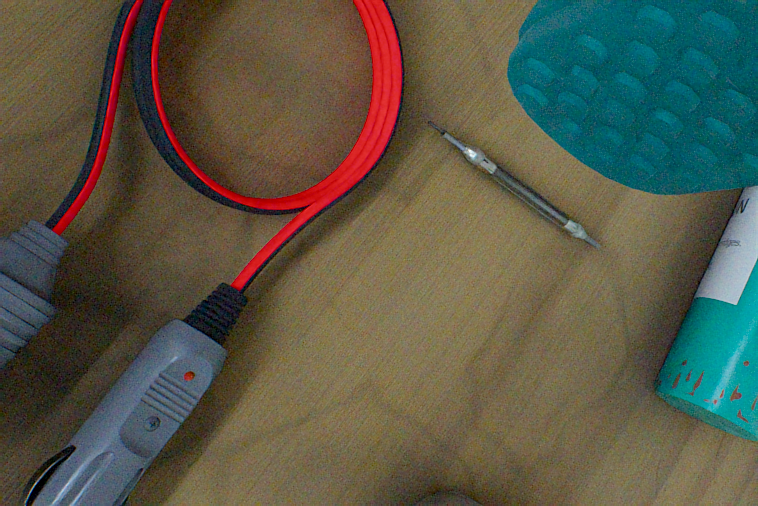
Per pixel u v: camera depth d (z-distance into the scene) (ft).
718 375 1.314
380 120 0.896
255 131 0.825
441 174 1.008
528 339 1.184
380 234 0.961
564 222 1.161
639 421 1.436
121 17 0.702
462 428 1.124
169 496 0.837
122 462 0.726
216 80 0.786
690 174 0.244
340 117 0.891
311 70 0.856
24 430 0.726
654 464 1.501
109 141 0.700
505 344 1.152
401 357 1.021
